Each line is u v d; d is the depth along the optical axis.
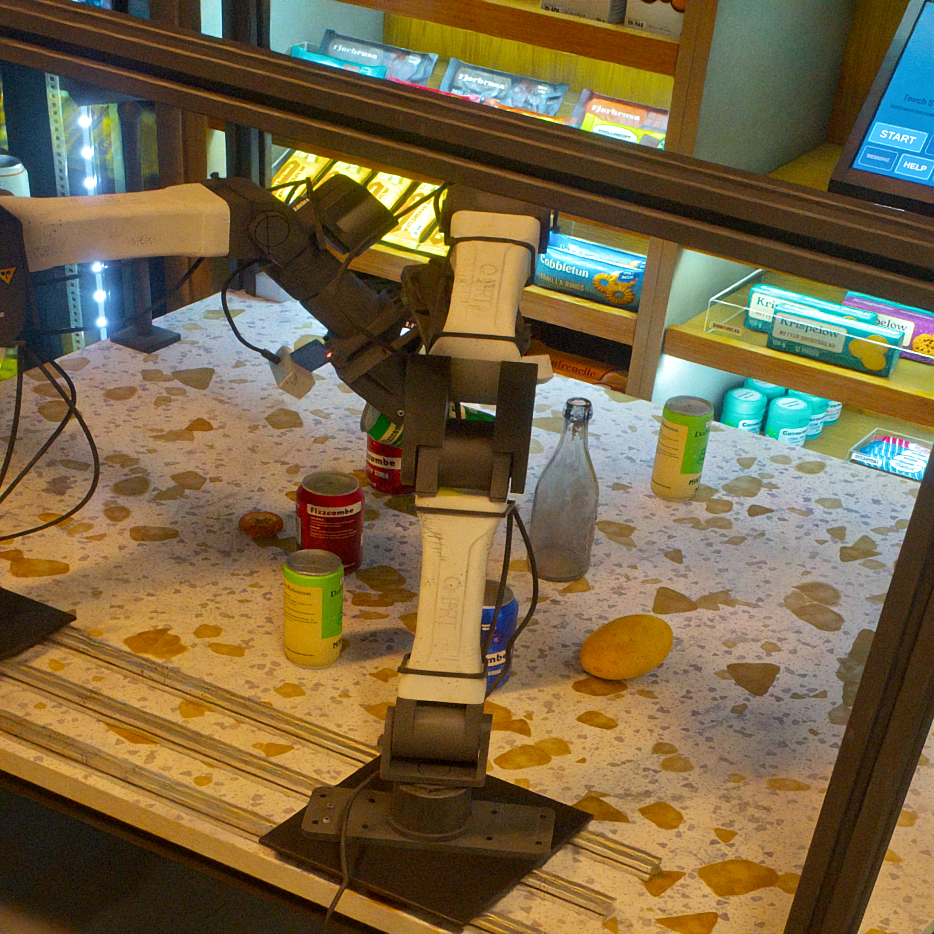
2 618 1.832
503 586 1.548
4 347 1.612
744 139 2.309
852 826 1.269
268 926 2.194
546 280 2.452
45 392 2.261
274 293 2.505
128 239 1.607
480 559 1.477
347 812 1.577
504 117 1.067
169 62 1.124
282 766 1.691
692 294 2.406
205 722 1.766
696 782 1.752
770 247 1.010
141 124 2.439
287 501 2.101
